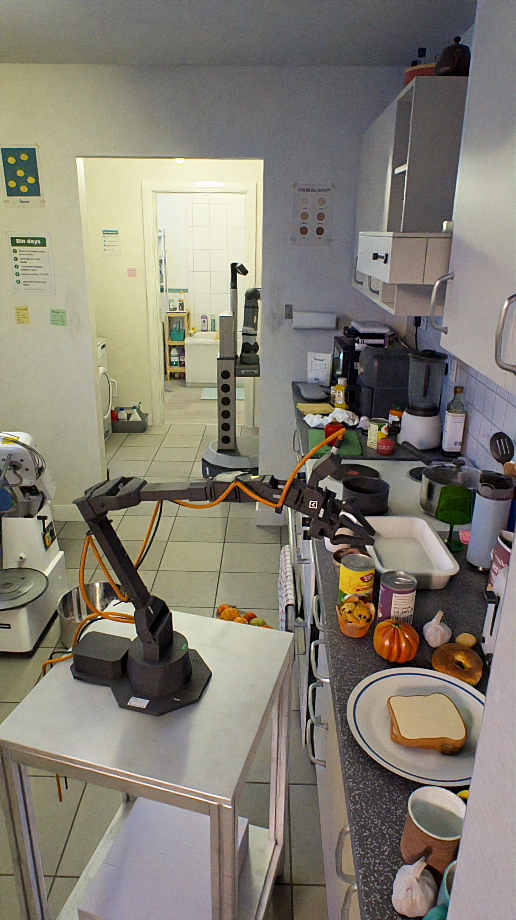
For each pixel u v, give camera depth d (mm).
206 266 7283
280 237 3216
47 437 3633
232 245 7194
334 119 3022
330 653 1220
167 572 3242
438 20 2300
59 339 3430
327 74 2956
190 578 3189
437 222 2015
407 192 1987
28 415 3589
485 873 298
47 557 2766
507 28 1140
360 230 2968
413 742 971
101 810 1907
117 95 3010
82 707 1227
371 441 2387
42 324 3404
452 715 1020
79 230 3229
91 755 1115
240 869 1572
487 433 2071
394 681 1125
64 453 3665
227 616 2706
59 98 3020
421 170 1963
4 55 2839
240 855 1554
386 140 2335
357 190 3101
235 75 2967
